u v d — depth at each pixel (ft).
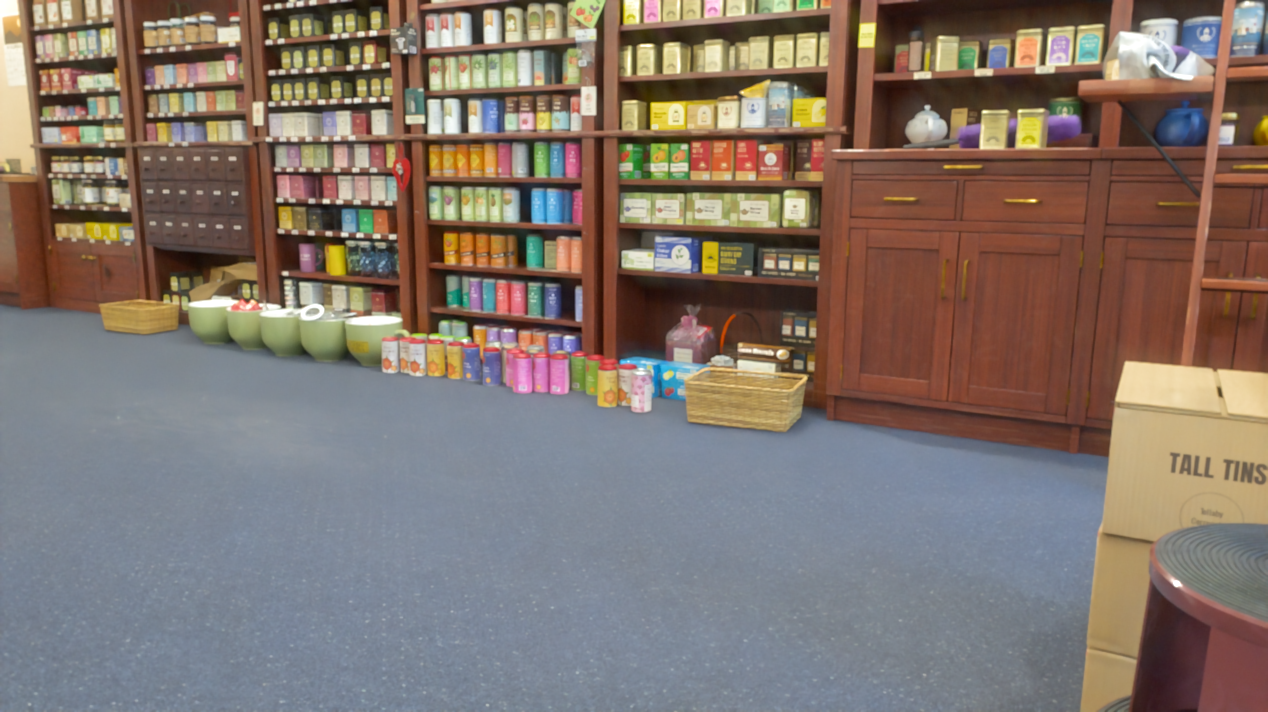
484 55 12.445
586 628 5.449
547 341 12.601
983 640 5.353
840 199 9.689
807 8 10.179
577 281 13.220
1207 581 2.758
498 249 12.791
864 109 9.944
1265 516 3.713
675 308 12.520
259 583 6.015
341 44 14.106
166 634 5.343
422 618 5.556
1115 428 3.918
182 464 8.463
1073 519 7.281
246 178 14.830
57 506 7.376
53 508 7.332
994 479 8.236
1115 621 4.072
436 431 9.622
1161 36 8.652
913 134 10.041
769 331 11.908
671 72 11.098
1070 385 8.888
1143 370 4.531
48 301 18.269
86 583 5.999
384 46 13.405
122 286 17.031
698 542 6.749
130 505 7.410
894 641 5.330
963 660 5.128
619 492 7.806
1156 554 2.964
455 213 13.113
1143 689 3.259
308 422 9.931
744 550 6.612
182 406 10.569
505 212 12.607
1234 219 8.046
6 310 17.765
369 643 5.255
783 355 10.941
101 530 6.888
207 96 15.256
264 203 14.718
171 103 15.718
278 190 14.698
